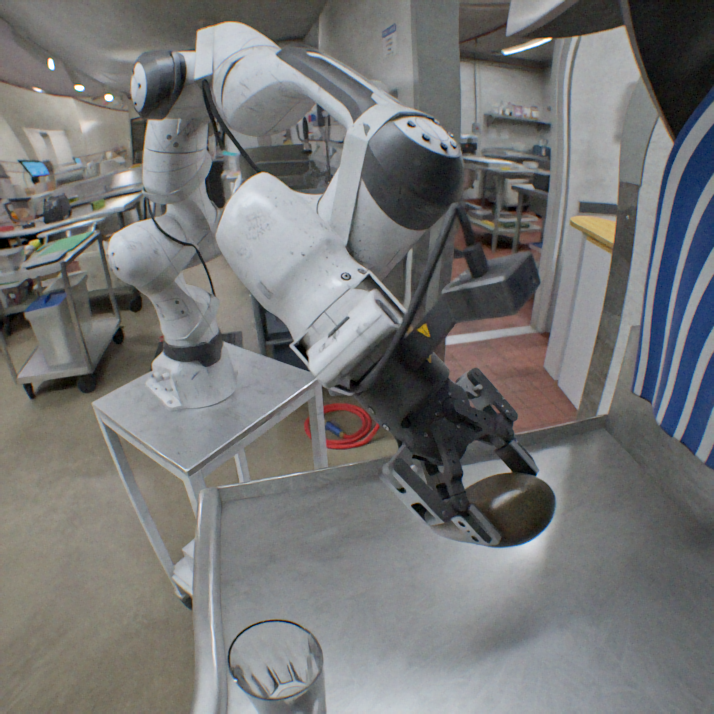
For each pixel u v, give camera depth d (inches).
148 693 42.45
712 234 13.08
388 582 19.99
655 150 21.51
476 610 18.31
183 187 27.53
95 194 179.42
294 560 21.23
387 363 9.98
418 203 12.97
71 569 55.82
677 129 14.69
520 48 205.91
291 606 18.99
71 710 42.92
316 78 14.31
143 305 149.88
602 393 30.49
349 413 89.98
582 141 95.43
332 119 112.71
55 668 45.81
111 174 185.83
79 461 78.29
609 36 85.11
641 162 22.35
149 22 108.73
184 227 30.62
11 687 45.78
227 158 222.12
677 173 13.87
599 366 30.51
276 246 12.82
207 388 35.76
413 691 14.94
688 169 13.60
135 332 129.95
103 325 117.11
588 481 24.83
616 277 27.42
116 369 110.04
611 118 93.58
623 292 26.97
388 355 9.83
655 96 13.91
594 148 96.82
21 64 171.97
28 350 123.05
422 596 19.23
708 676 15.78
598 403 31.05
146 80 19.19
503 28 177.48
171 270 30.30
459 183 13.49
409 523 23.02
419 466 26.75
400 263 69.42
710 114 13.14
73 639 47.63
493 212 209.81
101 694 43.14
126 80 178.01
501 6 79.66
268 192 13.29
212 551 20.49
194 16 103.74
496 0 77.76
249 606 18.95
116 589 53.75
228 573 20.56
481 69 249.90
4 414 91.73
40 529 62.09
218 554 21.15
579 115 91.93
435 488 13.39
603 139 95.97
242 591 19.67
